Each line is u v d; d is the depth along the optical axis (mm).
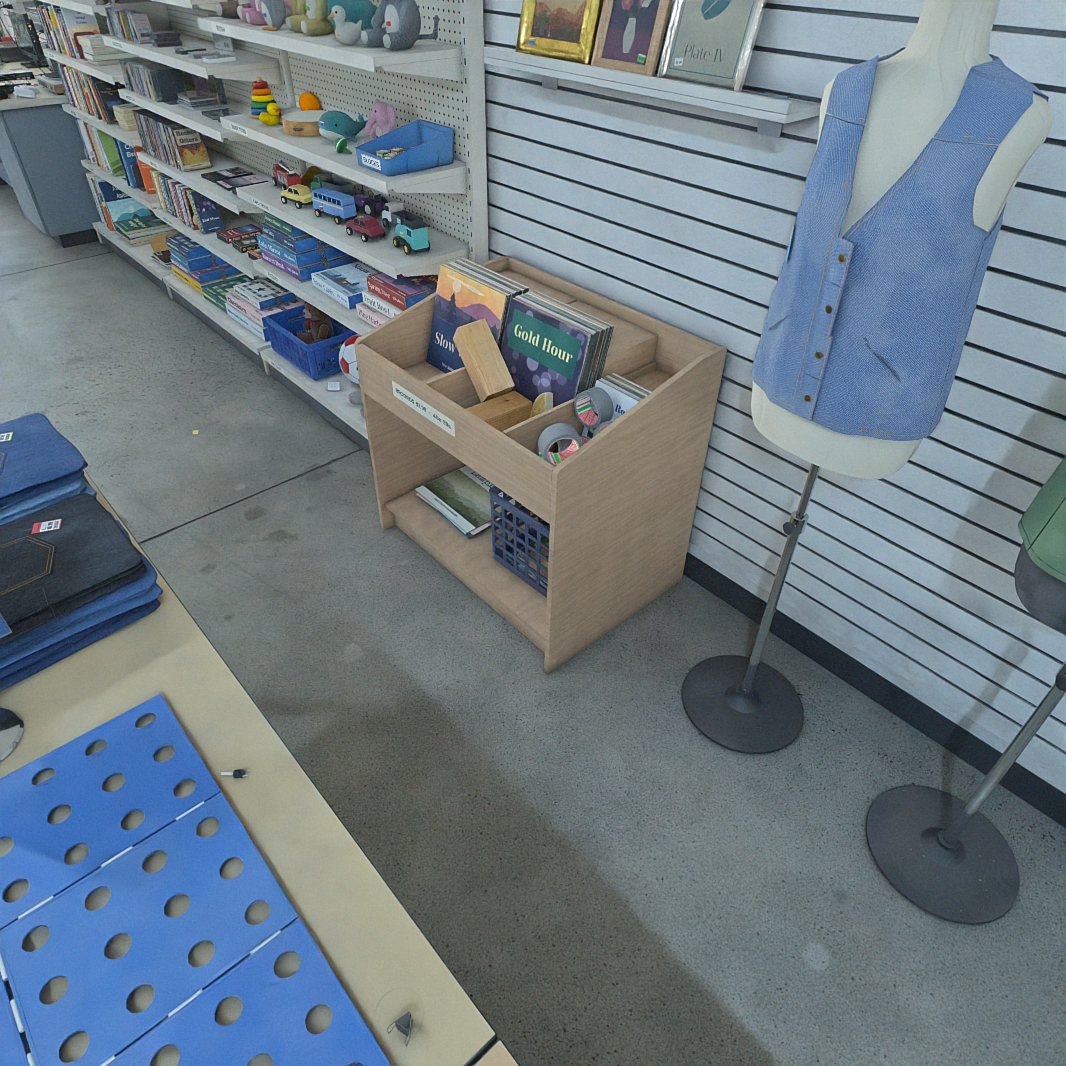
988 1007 1550
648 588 2387
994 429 1582
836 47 1491
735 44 1590
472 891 1724
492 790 1922
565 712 2110
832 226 1220
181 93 3303
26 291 4367
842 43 1480
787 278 1368
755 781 1948
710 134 1776
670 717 2100
